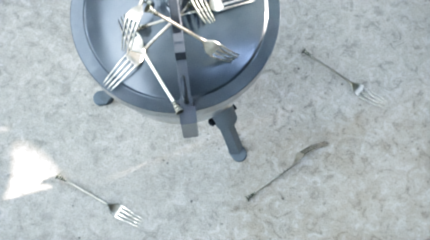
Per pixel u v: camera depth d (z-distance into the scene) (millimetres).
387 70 1721
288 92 1713
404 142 1688
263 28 1351
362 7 1751
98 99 1707
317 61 1727
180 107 1327
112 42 1343
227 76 1333
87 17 1357
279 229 1652
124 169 1682
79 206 1667
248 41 1343
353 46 1733
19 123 1705
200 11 1346
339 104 1706
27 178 1680
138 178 1678
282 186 1671
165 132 1698
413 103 1705
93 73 1341
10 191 1675
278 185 1671
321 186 1670
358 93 1708
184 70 1304
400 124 1696
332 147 1687
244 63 1338
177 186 1673
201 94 1329
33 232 1656
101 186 1675
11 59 1735
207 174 1678
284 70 1723
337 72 1712
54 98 1716
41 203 1669
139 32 1342
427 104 1704
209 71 1331
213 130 1697
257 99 1711
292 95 1712
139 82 1331
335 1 1755
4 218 1663
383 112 1702
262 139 1692
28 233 1656
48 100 1715
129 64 1323
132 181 1676
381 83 1715
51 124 1704
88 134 1698
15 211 1666
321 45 1734
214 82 1331
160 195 1670
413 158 1680
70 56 1735
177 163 1683
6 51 1739
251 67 1341
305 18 1747
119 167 1683
